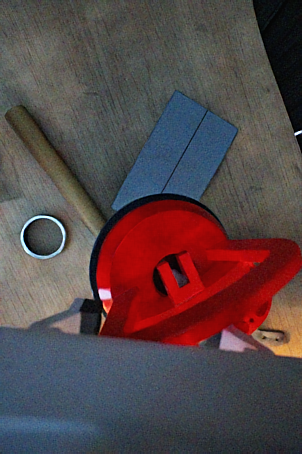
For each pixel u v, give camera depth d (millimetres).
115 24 354
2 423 65
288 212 387
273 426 72
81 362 86
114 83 357
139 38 358
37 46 346
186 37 364
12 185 350
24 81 346
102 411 70
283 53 474
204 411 74
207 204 375
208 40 367
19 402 69
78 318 133
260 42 374
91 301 145
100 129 358
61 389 75
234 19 369
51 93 350
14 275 354
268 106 378
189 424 69
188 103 332
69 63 351
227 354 100
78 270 361
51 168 324
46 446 63
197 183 337
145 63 360
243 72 373
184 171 335
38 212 354
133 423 68
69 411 69
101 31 353
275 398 81
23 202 352
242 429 70
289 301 392
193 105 333
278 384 87
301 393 85
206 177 338
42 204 354
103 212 362
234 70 372
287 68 477
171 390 80
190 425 69
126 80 358
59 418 66
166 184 333
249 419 73
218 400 78
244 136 376
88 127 356
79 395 74
